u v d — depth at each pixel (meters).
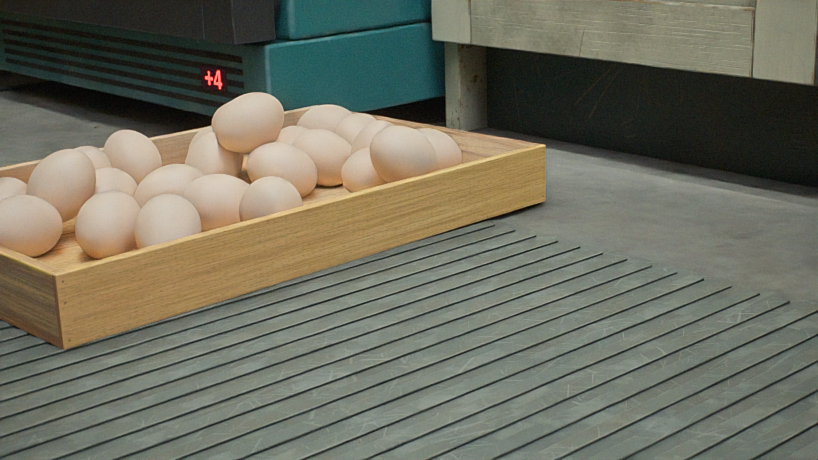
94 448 0.617
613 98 1.192
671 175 1.108
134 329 0.770
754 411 0.630
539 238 0.930
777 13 0.980
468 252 0.897
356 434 0.619
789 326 0.744
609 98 1.195
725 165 1.114
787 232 0.934
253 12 1.157
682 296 0.795
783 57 0.984
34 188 0.882
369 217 0.891
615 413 0.637
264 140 0.990
